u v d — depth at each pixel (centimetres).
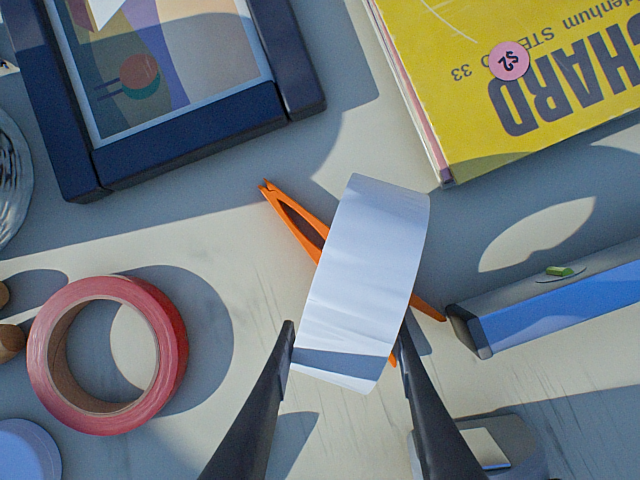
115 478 29.0
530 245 27.1
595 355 26.7
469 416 27.2
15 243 30.0
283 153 28.6
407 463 27.5
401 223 17.1
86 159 27.4
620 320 26.6
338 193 28.2
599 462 26.5
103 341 29.3
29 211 29.9
